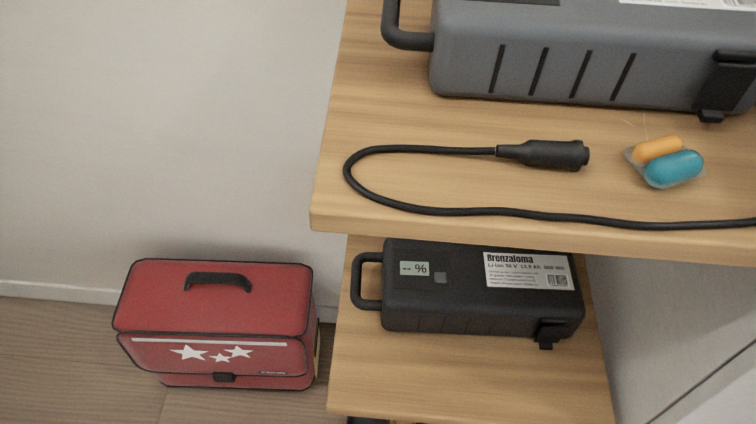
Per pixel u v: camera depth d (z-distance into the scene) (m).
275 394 1.183
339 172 0.398
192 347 0.990
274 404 1.171
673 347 0.596
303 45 0.707
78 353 1.230
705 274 0.548
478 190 0.390
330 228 0.388
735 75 0.393
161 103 0.805
